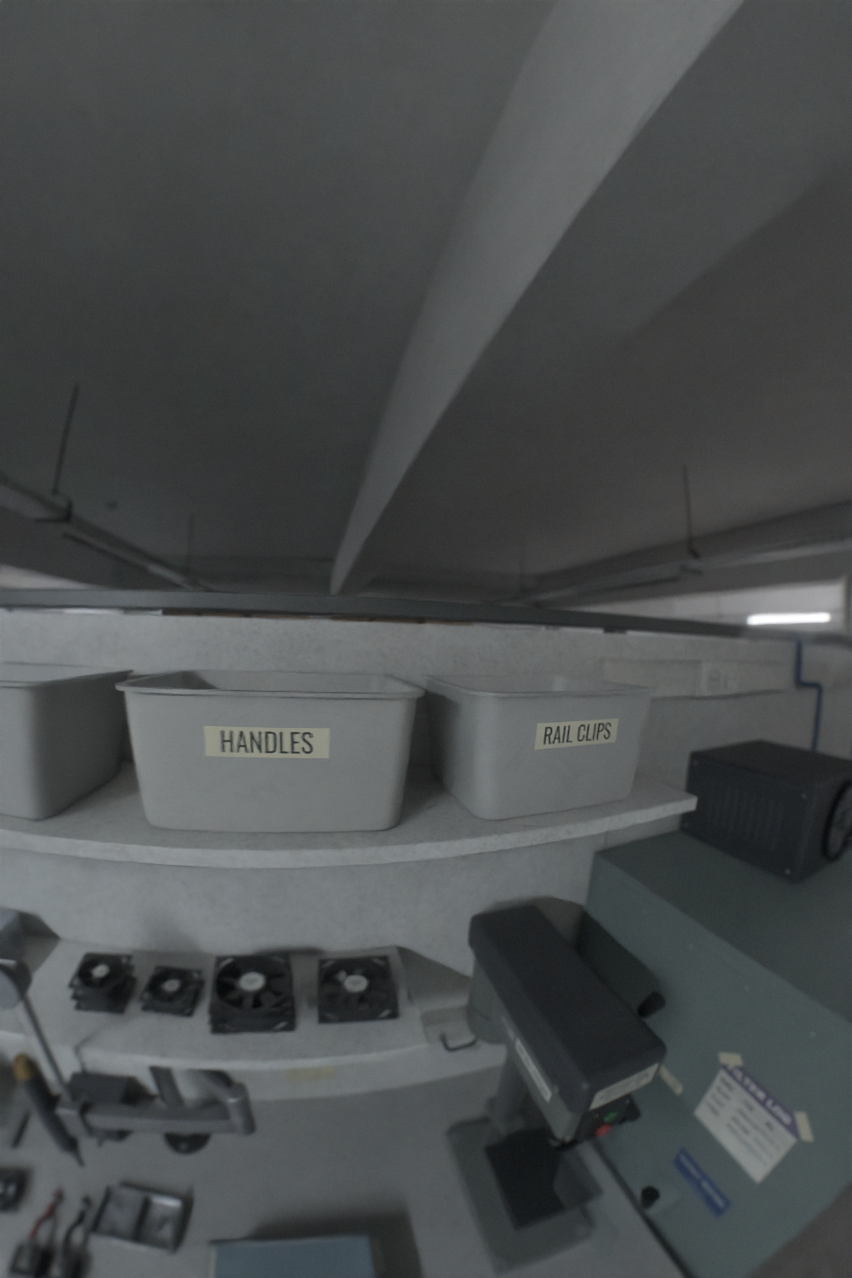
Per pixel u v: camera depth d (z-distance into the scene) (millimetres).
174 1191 351
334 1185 424
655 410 1676
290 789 383
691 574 3757
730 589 3282
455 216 823
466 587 6683
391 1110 604
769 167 219
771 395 1316
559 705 437
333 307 1214
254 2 249
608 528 3733
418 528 2110
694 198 303
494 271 634
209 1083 369
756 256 706
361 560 3014
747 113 169
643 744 780
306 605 629
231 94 442
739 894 508
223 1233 296
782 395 1289
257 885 605
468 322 781
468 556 5490
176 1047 380
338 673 605
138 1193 318
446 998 684
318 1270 236
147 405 1750
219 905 590
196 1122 330
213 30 289
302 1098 631
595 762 459
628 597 4736
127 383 1535
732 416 1562
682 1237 232
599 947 660
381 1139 532
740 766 646
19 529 2977
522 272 532
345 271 1045
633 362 1363
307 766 384
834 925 367
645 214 352
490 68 403
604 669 715
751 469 2040
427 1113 597
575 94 298
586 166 330
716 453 1956
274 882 611
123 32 238
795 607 5030
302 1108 593
